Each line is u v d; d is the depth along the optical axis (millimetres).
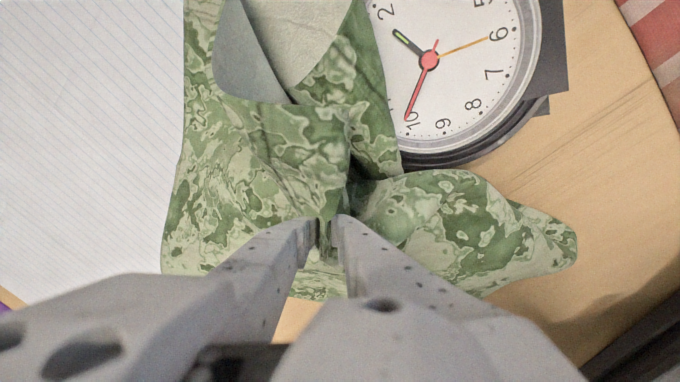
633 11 119
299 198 100
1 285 258
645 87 130
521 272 149
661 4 117
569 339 192
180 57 154
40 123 184
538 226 162
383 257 64
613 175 147
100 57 161
